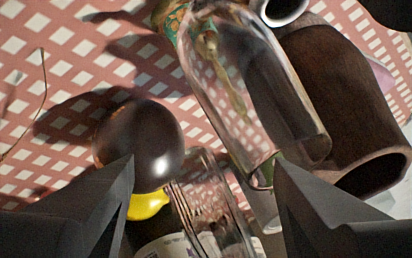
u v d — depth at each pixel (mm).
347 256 118
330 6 603
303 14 585
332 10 611
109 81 553
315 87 535
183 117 664
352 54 553
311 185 159
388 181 587
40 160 612
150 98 605
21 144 574
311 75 536
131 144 537
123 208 172
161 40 536
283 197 173
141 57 544
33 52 476
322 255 135
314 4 588
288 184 167
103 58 522
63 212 136
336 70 537
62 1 444
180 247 739
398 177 579
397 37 721
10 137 557
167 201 679
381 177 590
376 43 711
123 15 487
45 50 481
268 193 757
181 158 574
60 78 518
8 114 527
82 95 553
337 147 513
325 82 534
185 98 633
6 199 647
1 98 505
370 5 248
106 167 169
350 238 117
